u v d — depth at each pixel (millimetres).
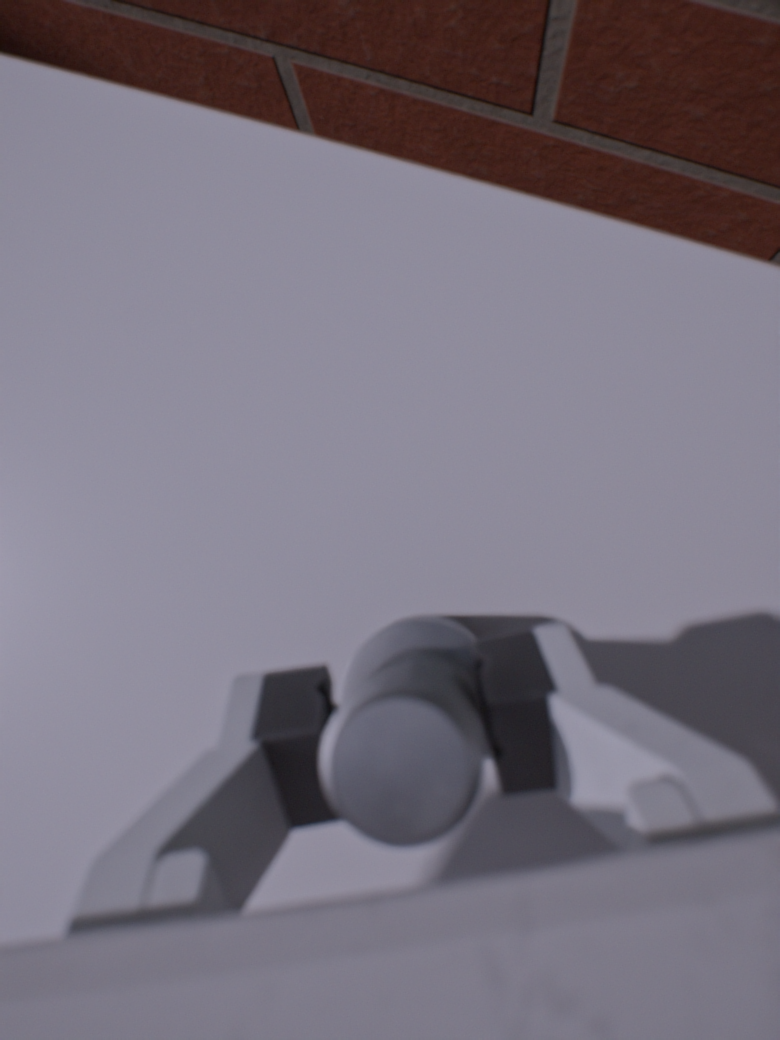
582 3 207
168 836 78
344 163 158
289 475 153
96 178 165
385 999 51
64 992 55
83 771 153
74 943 60
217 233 160
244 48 289
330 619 149
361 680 128
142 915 69
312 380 155
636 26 207
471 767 81
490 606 146
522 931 54
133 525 156
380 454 151
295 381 155
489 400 150
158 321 160
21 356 163
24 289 165
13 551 159
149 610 154
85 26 315
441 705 82
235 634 152
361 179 158
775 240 280
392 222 156
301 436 154
